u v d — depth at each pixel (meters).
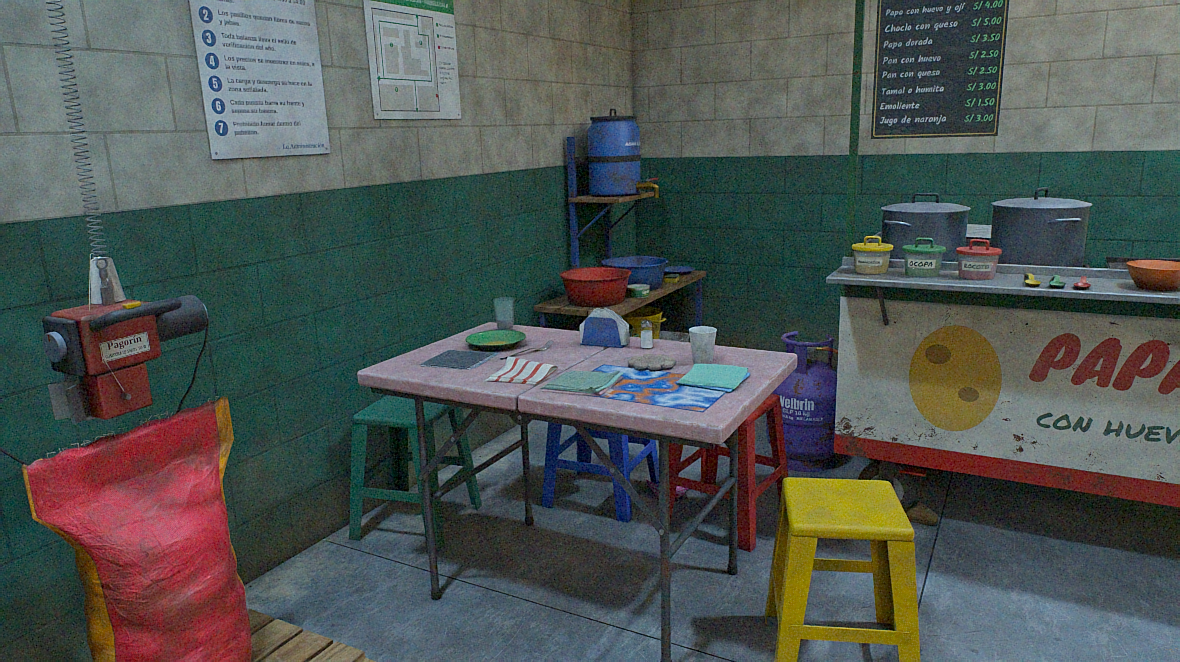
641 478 3.212
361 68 2.775
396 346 3.053
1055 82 3.627
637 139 3.997
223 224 2.354
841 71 4.053
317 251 2.674
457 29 3.205
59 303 1.973
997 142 3.791
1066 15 3.552
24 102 1.867
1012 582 2.409
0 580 1.911
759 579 2.470
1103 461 2.404
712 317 4.697
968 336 2.507
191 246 2.270
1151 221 3.572
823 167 4.201
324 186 2.676
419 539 2.785
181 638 1.728
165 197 2.190
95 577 1.657
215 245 2.337
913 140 3.964
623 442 2.829
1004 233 2.625
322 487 2.785
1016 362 2.458
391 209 2.965
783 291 4.456
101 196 2.039
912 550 1.843
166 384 2.240
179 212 2.229
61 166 1.950
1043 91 3.657
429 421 2.674
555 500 3.045
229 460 2.443
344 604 2.411
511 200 3.640
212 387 2.369
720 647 2.153
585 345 2.471
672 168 4.607
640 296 3.912
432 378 2.186
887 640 1.885
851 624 2.233
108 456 1.687
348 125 2.745
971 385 2.535
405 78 2.963
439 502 2.719
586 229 4.032
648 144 4.645
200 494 1.819
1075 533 2.678
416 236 3.098
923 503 2.923
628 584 2.466
